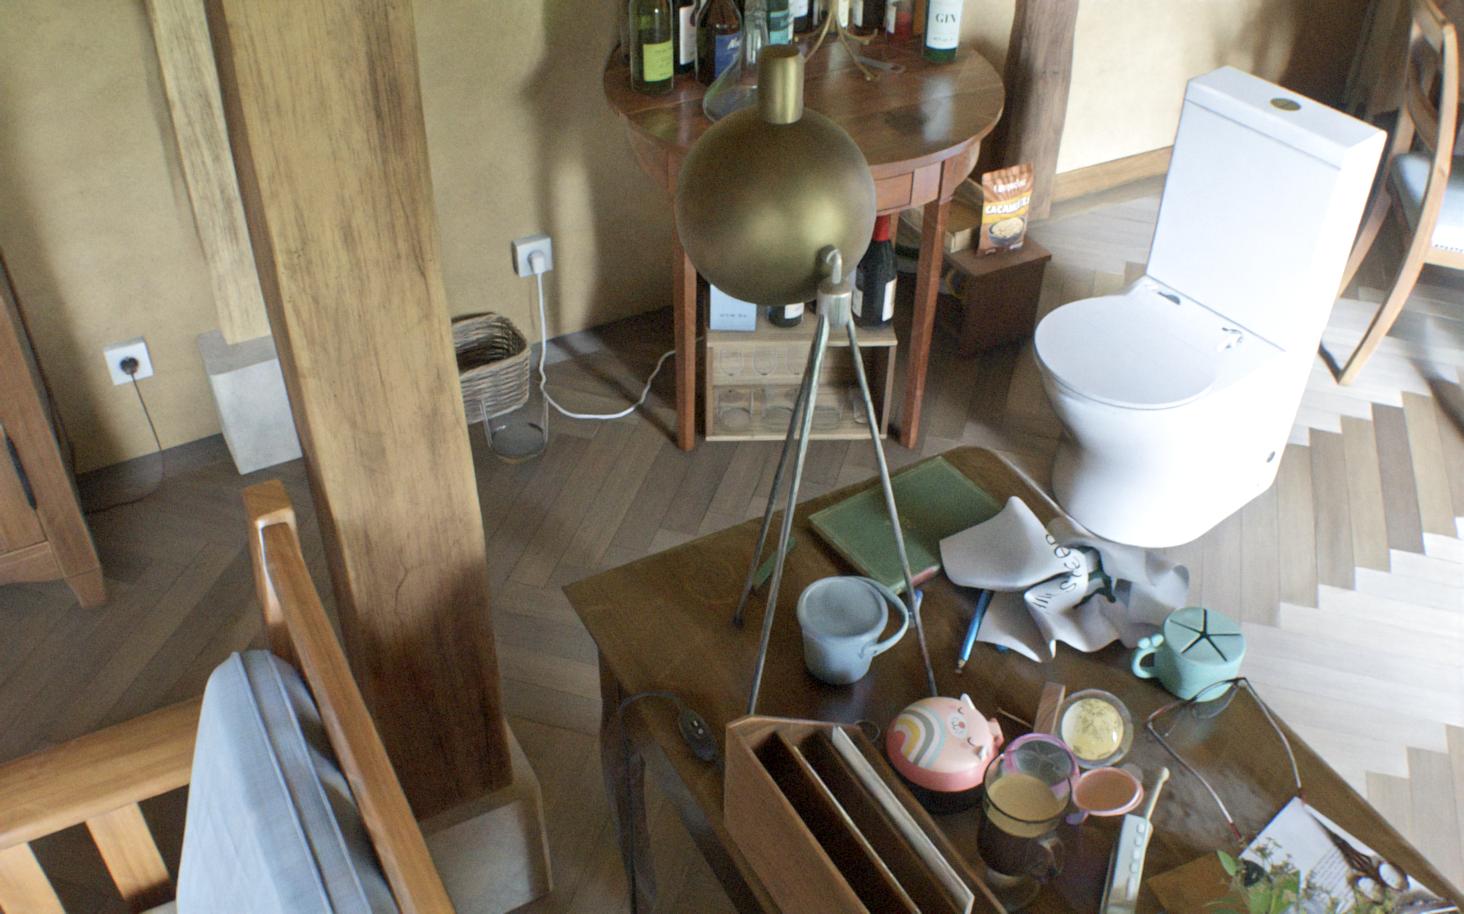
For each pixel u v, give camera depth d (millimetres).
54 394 2753
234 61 1191
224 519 2781
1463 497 2889
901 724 1315
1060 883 1255
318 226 1313
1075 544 1518
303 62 1213
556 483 2883
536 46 2834
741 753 1194
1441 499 2882
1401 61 4063
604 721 1660
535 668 2482
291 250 1313
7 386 2227
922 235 2658
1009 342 3302
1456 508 2860
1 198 2474
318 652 1294
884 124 2530
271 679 1415
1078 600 1510
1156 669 1440
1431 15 2687
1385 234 3782
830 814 1183
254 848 1264
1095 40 3590
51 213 2538
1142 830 1223
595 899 2113
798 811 1250
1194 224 2642
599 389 3141
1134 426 2456
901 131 2507
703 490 2871
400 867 1112
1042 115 3569
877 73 2712
